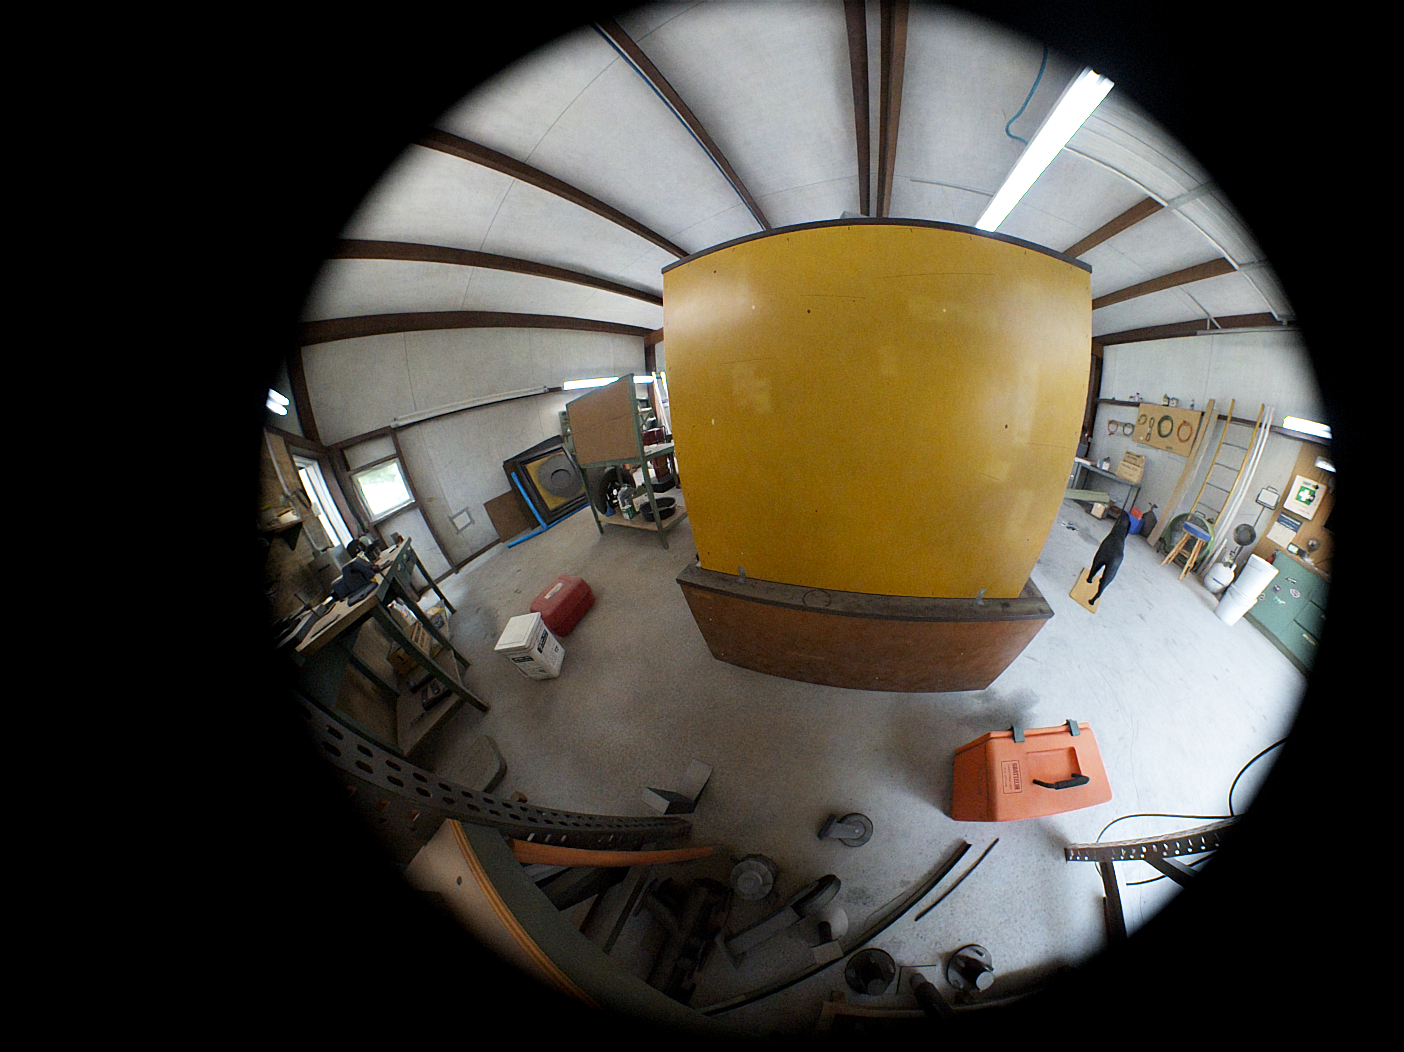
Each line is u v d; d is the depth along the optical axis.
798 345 0.458
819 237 0.314
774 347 0.471
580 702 0.717
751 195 1.210
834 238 0.309
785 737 0.747
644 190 0.764
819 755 0.667
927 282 0.316
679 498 3.206
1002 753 0.358
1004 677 0.802
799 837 0.368
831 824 0.377
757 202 1.333
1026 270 0.216
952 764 0.524
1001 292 0.269
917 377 0.429
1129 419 1.716
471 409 1.384
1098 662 0.605
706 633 0.935
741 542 0.746
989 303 0.293
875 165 0.776
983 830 0.251
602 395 1.494
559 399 2.873
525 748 0.388
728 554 0.784
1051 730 0.345
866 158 0.705
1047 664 0.760
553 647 0.862
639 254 1.696
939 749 0.599
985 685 0.721
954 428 0.454
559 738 0.512
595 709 0.713
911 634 0.654
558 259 1.079
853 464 0.557
